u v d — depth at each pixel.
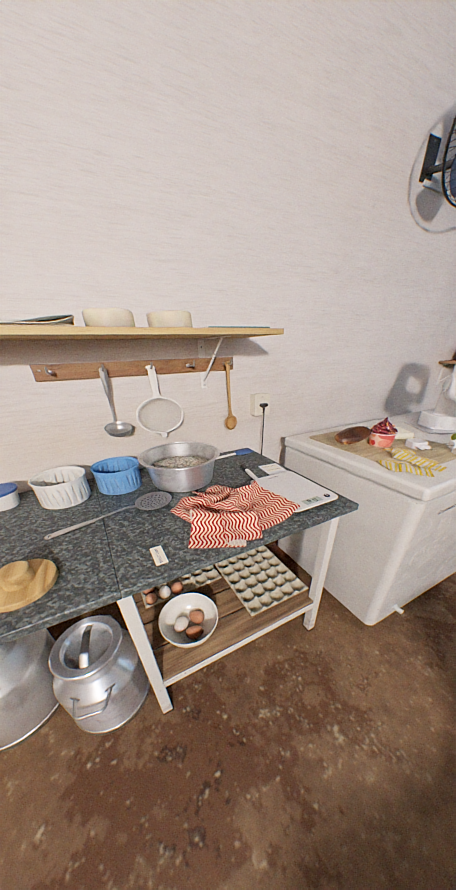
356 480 0.919
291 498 0.781
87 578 0.541
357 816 0.673
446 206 1.169
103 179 0.673
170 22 0.610
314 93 0.786
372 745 0.792
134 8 0.580
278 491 0.821
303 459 1.127
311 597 1.019
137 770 0.757
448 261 1.317
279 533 0.658
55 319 0.673
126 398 0.928
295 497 0.785
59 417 0.863
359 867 0.607
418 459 0.889
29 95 0.570
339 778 0.733
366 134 0.898
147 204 0.730
